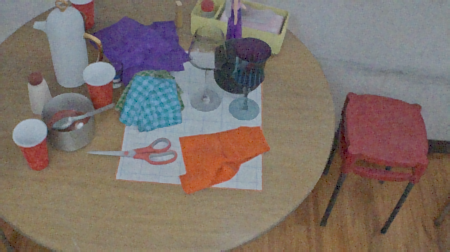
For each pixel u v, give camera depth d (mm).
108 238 1084
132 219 1119
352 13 1774
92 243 1072
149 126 1270
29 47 1464
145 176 1195
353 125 1754
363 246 1974
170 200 1159
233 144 1270
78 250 1058
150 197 1160
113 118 1305
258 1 1761
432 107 2100
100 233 1090
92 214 1119
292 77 1445
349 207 2092
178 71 1418
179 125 1303
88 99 1240
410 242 1992
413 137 1737
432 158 2290
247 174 1219
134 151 1230
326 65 1963
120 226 1105
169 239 1094
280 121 1335
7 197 1126
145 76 1315
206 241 1097
